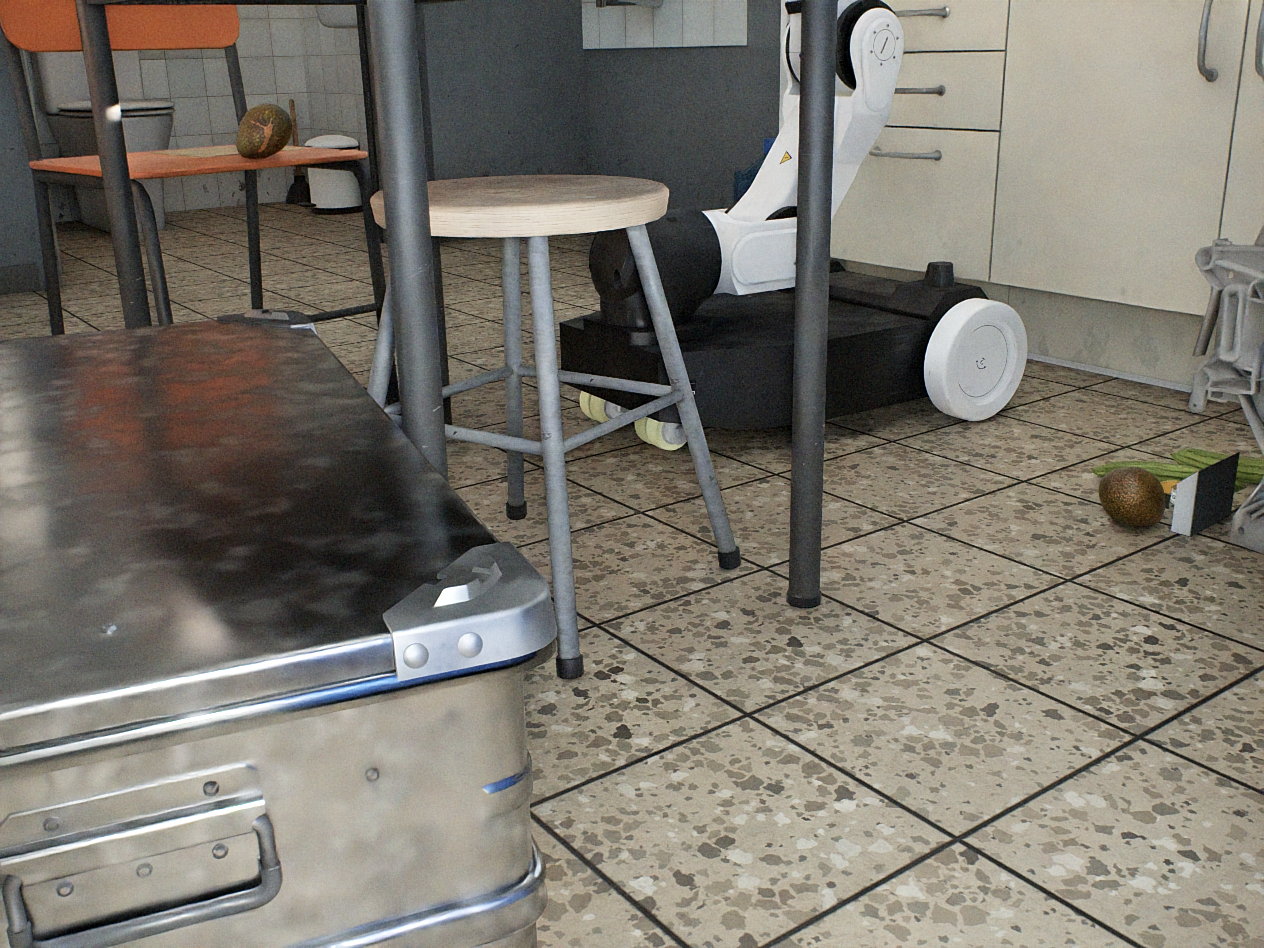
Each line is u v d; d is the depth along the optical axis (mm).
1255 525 1527
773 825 1018
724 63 3772
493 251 3962
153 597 622
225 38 2197
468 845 637
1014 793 1053
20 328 2986
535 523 1679
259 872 596
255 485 781
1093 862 963
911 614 1386
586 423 2121
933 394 2040
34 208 3427
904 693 1218
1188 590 1429
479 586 611
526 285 3376
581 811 1042
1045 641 1317
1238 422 2041
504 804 637
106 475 806
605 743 1143
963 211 2455
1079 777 1073
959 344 1996
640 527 1656
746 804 1047
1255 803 1031
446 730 613
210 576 645
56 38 1995
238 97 2239
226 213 5088
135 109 4420
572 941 891
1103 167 2192
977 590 1442
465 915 641
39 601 621
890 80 2024
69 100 4693
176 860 575
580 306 3084
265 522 718
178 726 544
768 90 3645
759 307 2171
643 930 900
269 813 589
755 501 1740
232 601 615
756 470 1866
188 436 885
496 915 649
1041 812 1026
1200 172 2054
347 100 5087
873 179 2624
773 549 1573
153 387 1019
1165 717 1164
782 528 1641
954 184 2459
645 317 1930
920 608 1400
